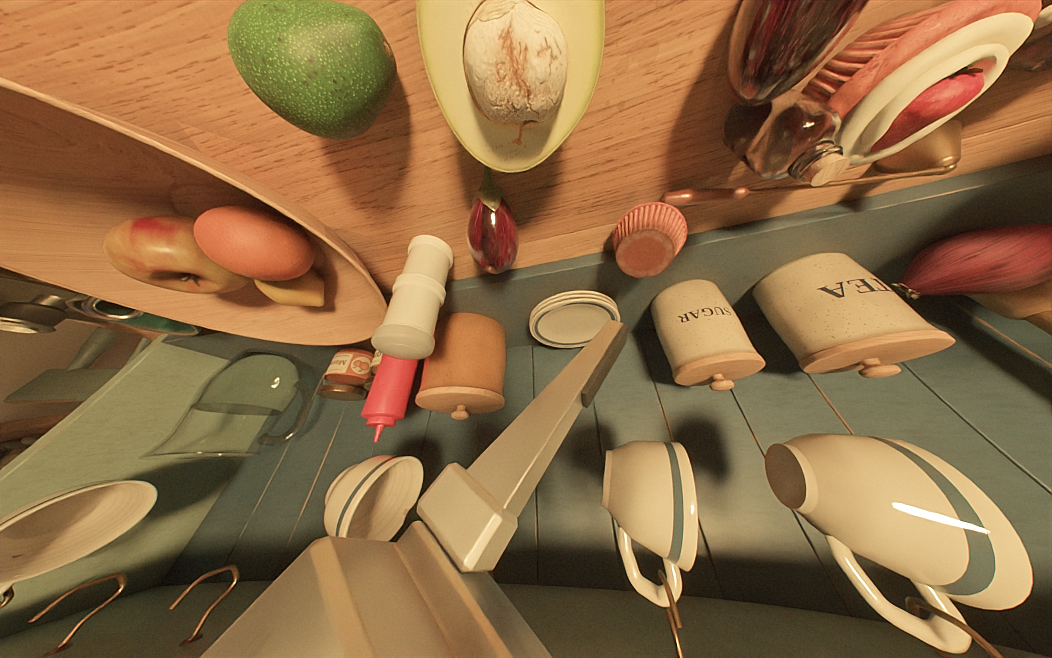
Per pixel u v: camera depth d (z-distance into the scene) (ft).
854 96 0.533
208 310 1.036
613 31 0.539
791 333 1.006
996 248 0.857
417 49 0.553
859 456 0.550
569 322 1.281
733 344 0.925
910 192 0.856
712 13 0.529
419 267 0.871
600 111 0.650
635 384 1.353
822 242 0.966
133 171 0.716
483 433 1.405
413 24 0.526
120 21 0.544
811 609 0.853
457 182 0.792
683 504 0.544
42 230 0.764
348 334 1.184
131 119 0.668
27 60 0.600
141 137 0.494
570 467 1.214
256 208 0.774
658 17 0.528
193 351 1.578
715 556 0.952
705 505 1.031
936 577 0.484
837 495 0.537
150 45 0.565
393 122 0.659
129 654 0.761
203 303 1.023
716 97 0.638
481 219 0.761
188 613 1.039
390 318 0.749
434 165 0.748
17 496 1.150
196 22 0.536
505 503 0.170
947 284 0.932
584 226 0.946
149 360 1.436
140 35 0.555
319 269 1.066
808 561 0.903
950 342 0.802
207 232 0.705
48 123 0.595
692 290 1.082
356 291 1.083
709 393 1.246
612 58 0.571
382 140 0.692
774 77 0.484
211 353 1.614
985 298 1.051
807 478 0.570
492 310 1.287
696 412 1.215
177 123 0.669
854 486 0.526
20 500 1.153
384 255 1.041
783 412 1.138
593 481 1.162
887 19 0.561
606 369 0.255
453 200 0.843
